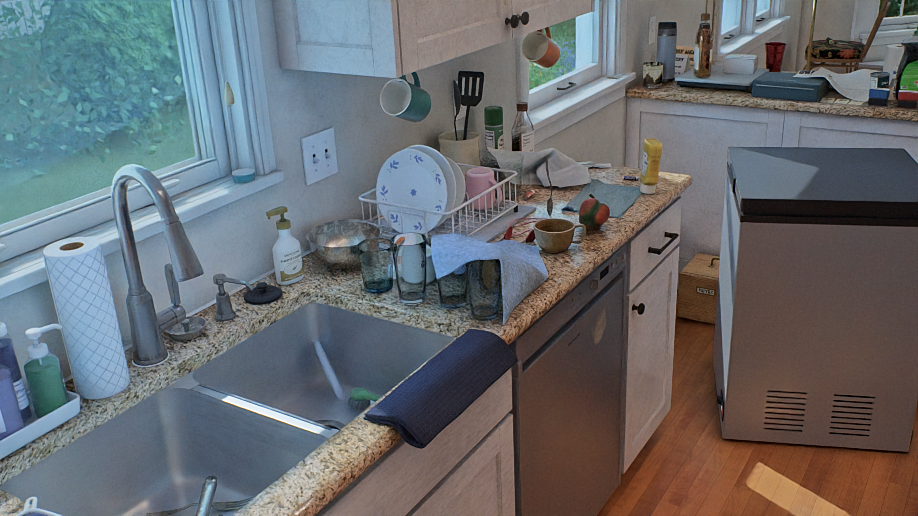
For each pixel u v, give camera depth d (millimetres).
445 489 1705
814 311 2732
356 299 1961
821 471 2798
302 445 1575
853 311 2708
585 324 2164
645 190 2507
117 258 1740
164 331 1858
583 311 2166
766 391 2867
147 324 1702
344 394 2027
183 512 1678
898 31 6243
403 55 1873
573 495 2293
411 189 2216
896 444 2849
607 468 2485
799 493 2705
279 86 2038
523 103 2779
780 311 2753
